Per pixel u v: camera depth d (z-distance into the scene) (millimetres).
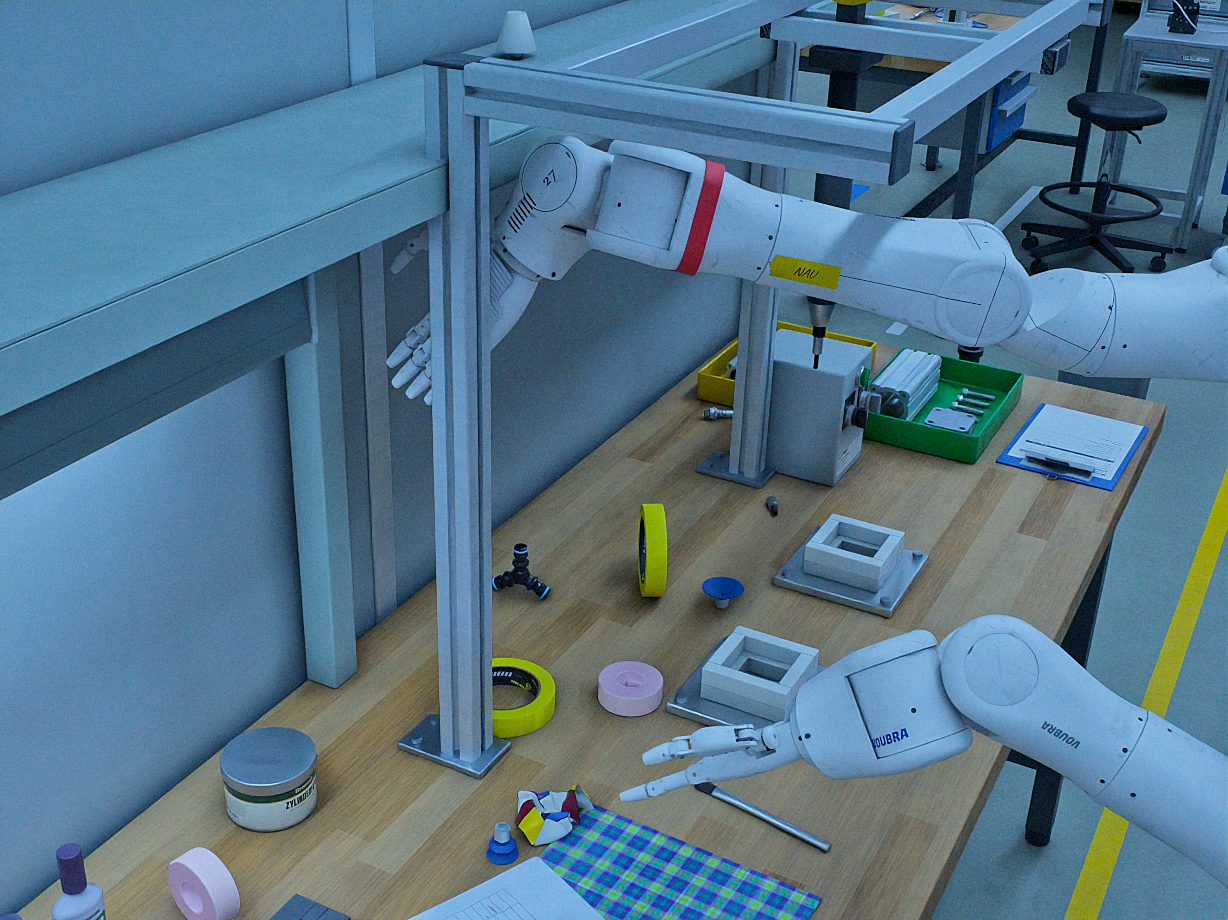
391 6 1506
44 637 1281
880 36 1579
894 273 1281
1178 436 4322
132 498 1338
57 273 975
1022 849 2729
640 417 2263
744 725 1182
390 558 1746
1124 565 3655
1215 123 5905
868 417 2198
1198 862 1111
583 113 1172
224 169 1198
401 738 1550
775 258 1274
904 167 1080
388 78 1499
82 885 1217
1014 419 2295
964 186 4716
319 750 1529
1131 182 6678
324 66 1434
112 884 1349
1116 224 6118
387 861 1386
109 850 1389
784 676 1582
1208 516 3892
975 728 1191
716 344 2520
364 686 1630
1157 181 6705
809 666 1608
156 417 1066
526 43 1585
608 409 2195
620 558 1889
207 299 1020
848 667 1158
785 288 1306
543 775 1503
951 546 1939
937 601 1818
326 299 1442
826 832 1439
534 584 1788
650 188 1253
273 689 1602
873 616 1784
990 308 1294
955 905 2596
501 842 1383
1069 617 1841
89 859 1377
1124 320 1307
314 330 1201
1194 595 3538
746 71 1764
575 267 1996
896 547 1842
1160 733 1114
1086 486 2101
